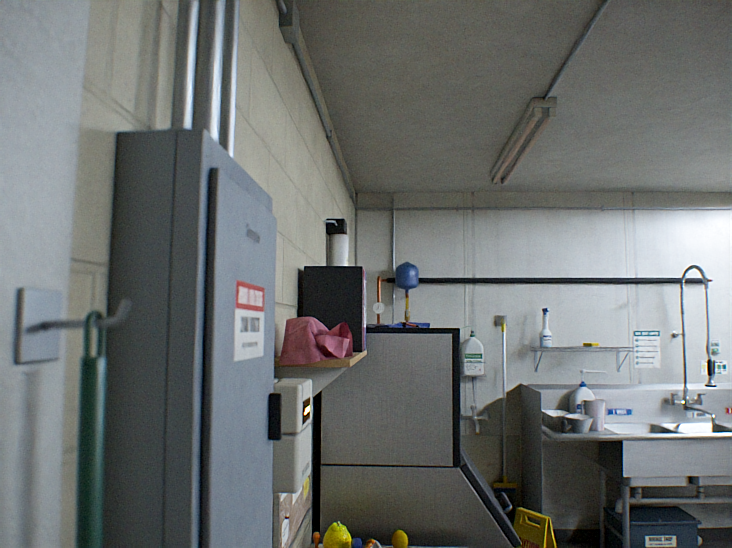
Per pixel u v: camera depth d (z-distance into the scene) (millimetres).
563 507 3984
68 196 574
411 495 2145
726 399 3930
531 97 2486
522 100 2521
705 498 3629
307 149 2086
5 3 469
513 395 4083
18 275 495
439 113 2691
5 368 477
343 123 2833
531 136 2853
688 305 4071
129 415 638
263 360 904
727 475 3325
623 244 4143
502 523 2122
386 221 4262
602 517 3782
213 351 663
